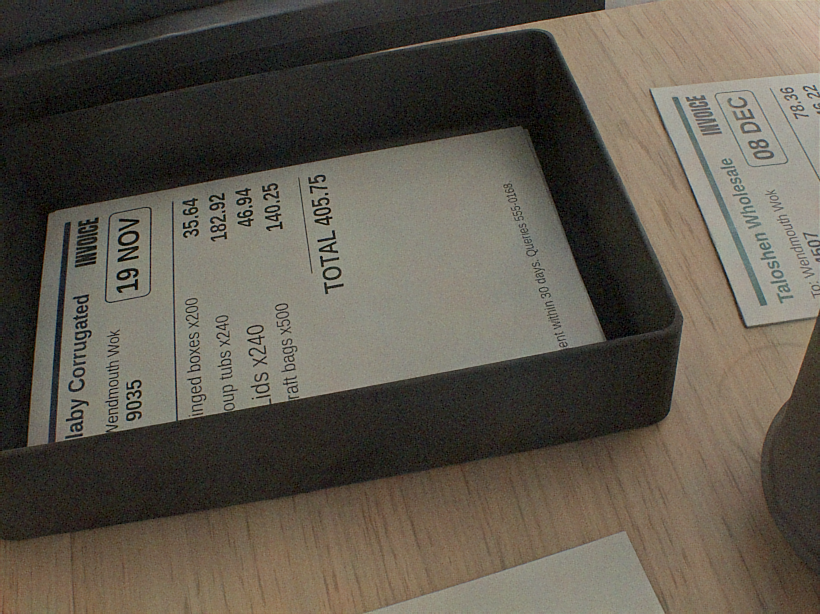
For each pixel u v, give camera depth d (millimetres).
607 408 353
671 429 367
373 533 350
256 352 394
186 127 451
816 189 439
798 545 305
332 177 456
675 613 321
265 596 337
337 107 458
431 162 457
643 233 361
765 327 394
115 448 325
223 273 423
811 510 296
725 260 416
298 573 342
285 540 350
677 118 476
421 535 348
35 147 443
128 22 532
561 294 401
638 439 366
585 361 333
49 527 350
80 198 467
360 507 357
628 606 323
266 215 443
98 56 521
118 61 526
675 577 329
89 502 343
